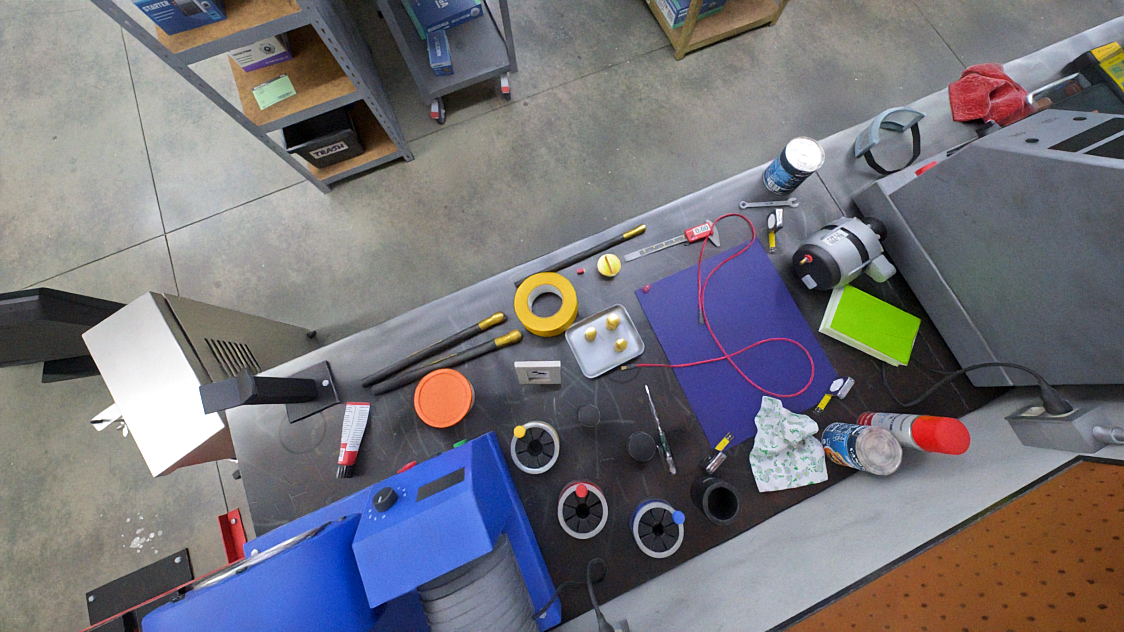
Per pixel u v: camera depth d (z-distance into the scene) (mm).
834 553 663
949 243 831
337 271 1907
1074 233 640
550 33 2231
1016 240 718
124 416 1038
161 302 1128
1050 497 535
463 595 619
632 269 979
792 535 765
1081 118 684
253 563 555
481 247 1939
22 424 1737
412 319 947
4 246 1925
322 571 559
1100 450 613
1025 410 713
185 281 1891
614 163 2048
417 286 1893
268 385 757
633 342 934
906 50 2224
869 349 913
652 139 2081
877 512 716
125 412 1040
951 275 854
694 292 964
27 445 1717
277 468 870
